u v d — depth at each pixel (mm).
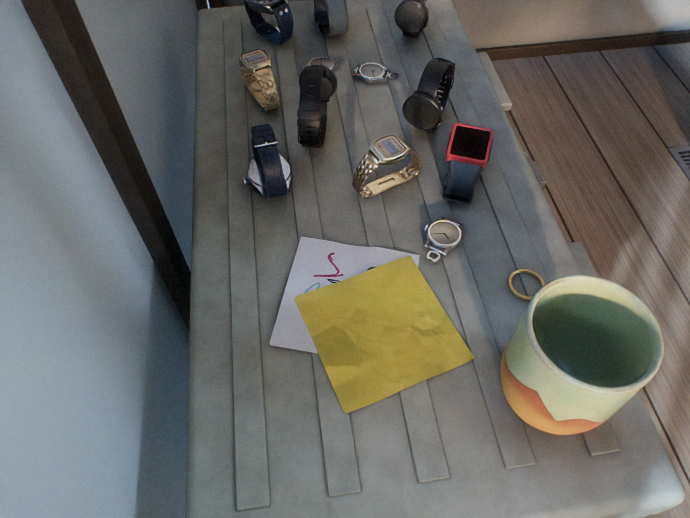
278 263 504
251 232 522
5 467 251
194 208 546
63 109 366
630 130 1268
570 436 411
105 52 471
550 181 1175
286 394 430
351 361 444
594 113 1303
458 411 422
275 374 440
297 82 655
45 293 310
